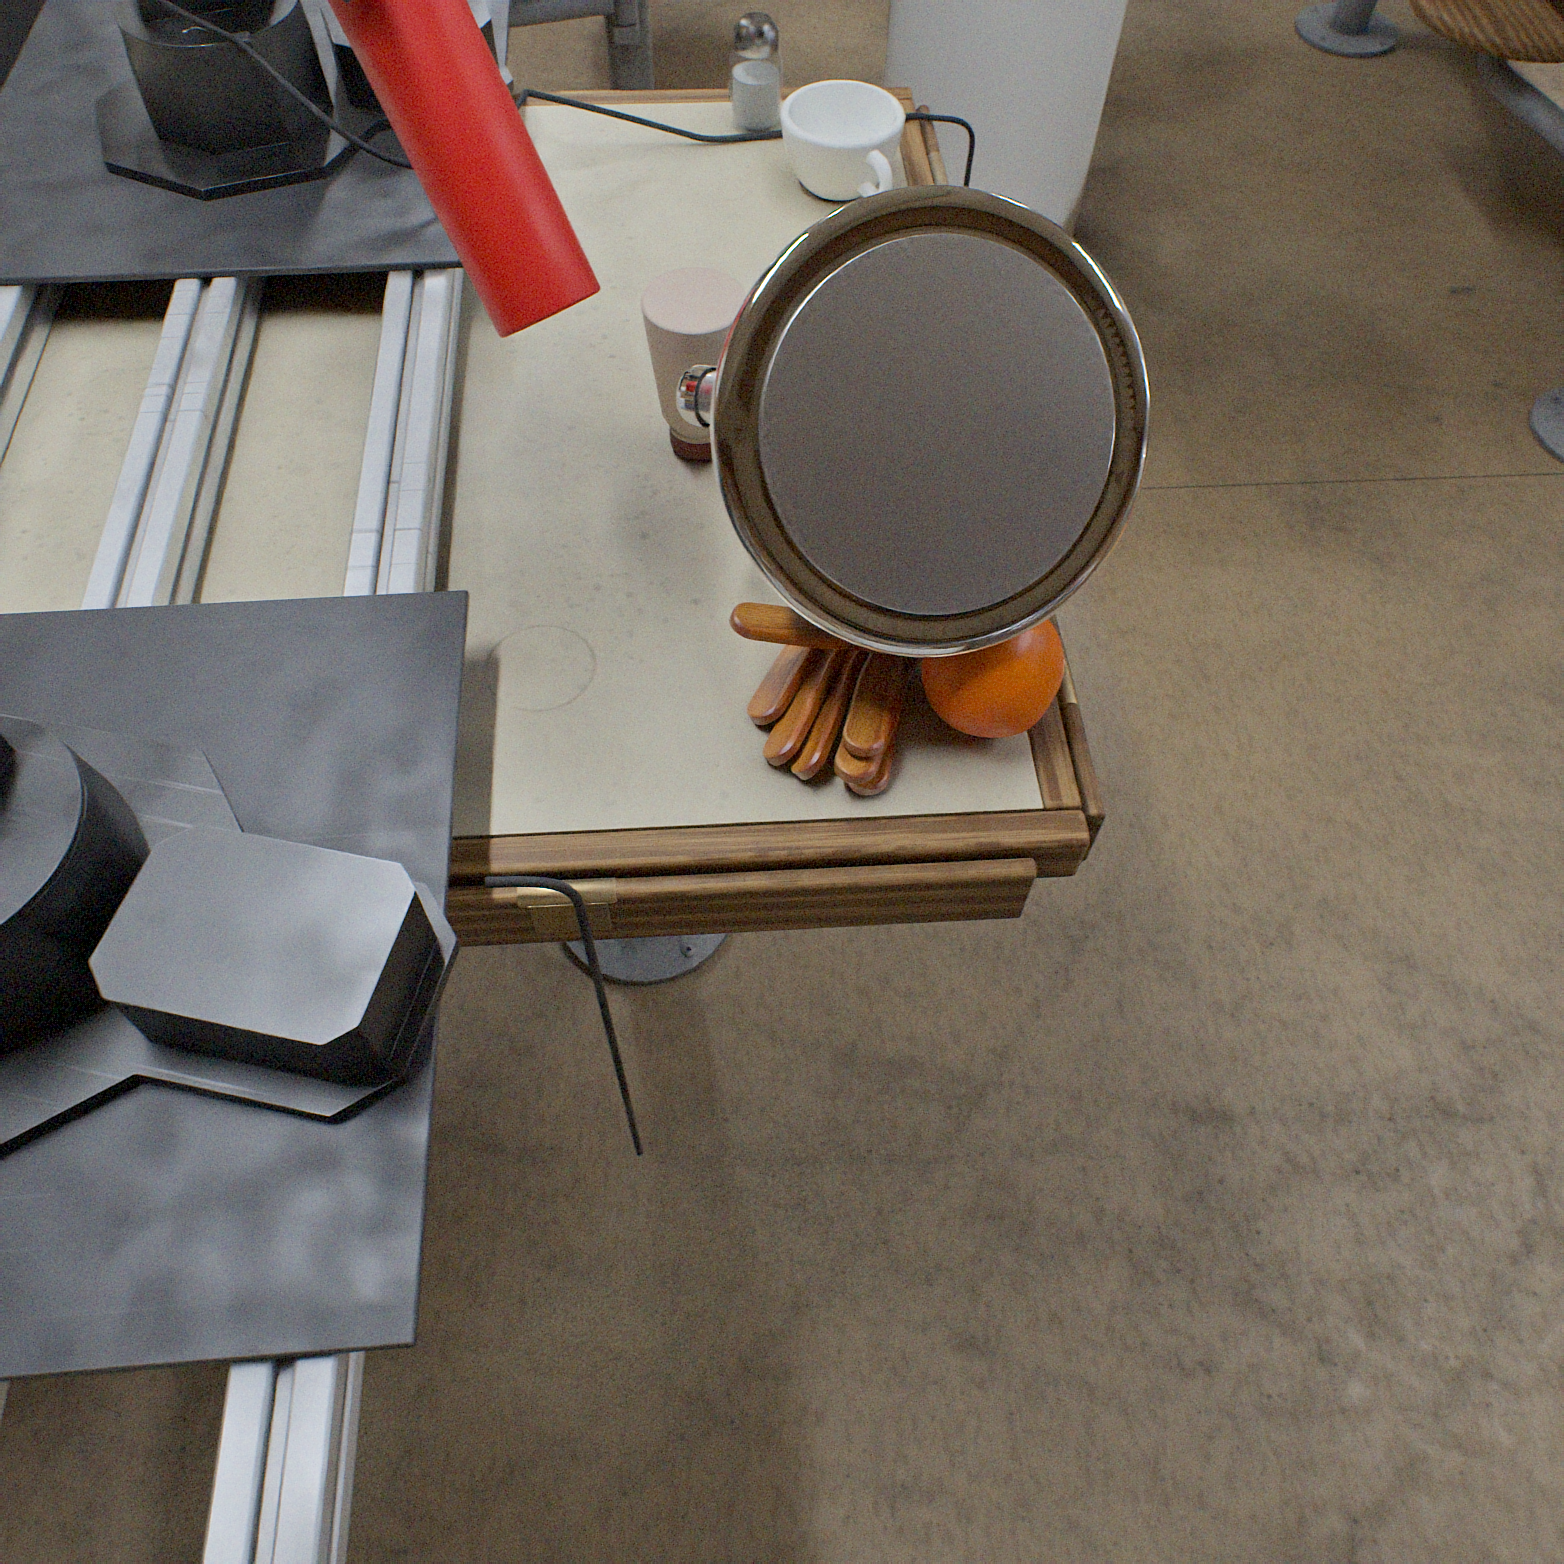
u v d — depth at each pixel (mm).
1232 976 1431
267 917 513
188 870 525
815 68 2529
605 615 737
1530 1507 1143
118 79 972
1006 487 598
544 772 675
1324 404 1981
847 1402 1183
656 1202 1282
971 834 657
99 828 518
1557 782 1586
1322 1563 1116
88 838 510
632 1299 1230
